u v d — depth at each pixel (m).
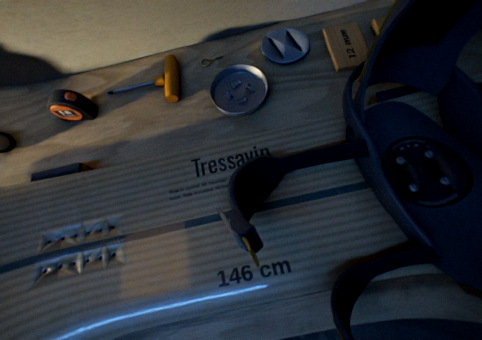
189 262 0.355
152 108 0.526
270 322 0.365
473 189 0.336
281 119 0.482
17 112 0.562
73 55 0.547
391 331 1.082
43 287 0.367
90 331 0.339
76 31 0.502
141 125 0.513
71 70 0.580
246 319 0.370
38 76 0.581
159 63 0.568
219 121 0.496
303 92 0.498
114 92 0.545
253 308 0.374
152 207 0.390
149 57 0.578
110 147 0.503
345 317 0.280
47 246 0.387
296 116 0.480
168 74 0.518
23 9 0.467
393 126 0.379
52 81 0.586
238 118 0.494
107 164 0.490
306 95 0.494
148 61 0.574
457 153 0.356
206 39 0.577
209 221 0.372
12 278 0.377
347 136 0.384
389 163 0.363
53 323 0.349
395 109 0.389
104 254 0.372
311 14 0.570
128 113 0.528
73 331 0.342
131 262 0.364
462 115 0.340
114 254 0.377
